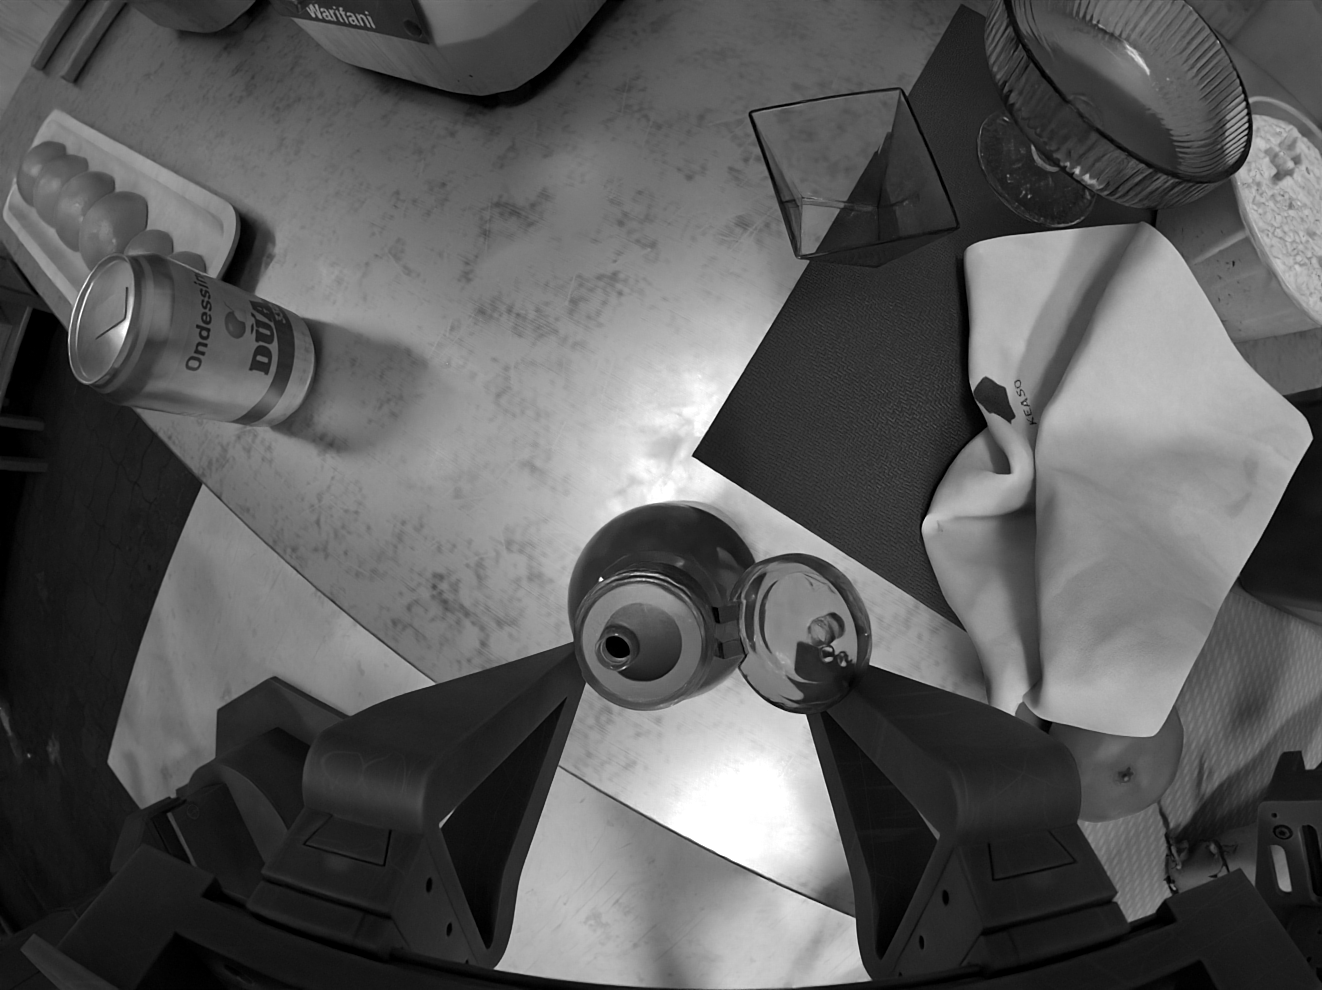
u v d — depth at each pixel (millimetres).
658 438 257
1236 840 174
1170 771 169
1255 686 204
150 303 170
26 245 323
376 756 66
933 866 61
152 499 1306
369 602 271
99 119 345
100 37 360
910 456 241
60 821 1351
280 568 411
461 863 86
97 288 171
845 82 255
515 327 269
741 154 260
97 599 1331
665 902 356
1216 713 207
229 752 343
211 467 291
